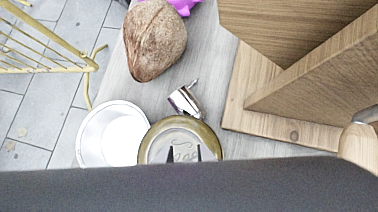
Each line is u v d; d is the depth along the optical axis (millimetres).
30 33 1560
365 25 113
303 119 297
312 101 221
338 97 195
